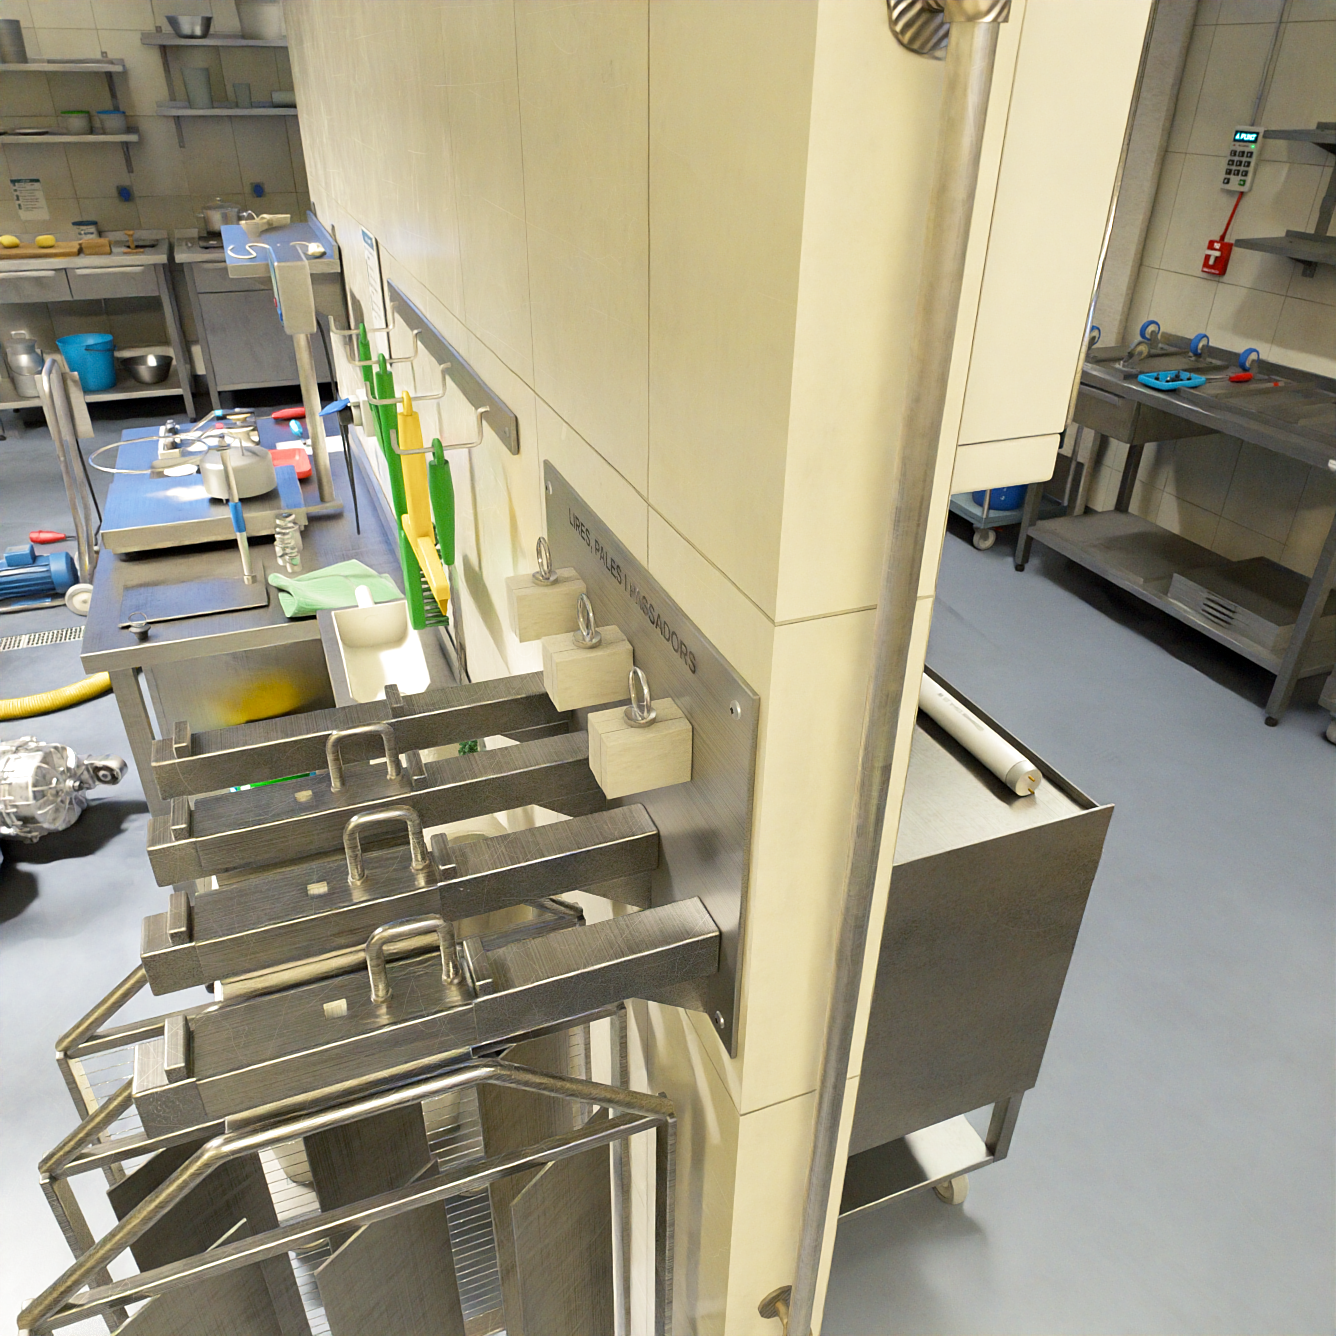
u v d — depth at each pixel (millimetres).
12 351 5536
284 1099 630
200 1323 729
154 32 5506
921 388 465
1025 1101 2072
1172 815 2874
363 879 733
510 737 1003
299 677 2409
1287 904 2570
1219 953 2425
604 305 715
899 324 492
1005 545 4499
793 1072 750
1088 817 757
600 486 798
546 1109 947
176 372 6106
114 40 5483
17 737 3153
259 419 3019
